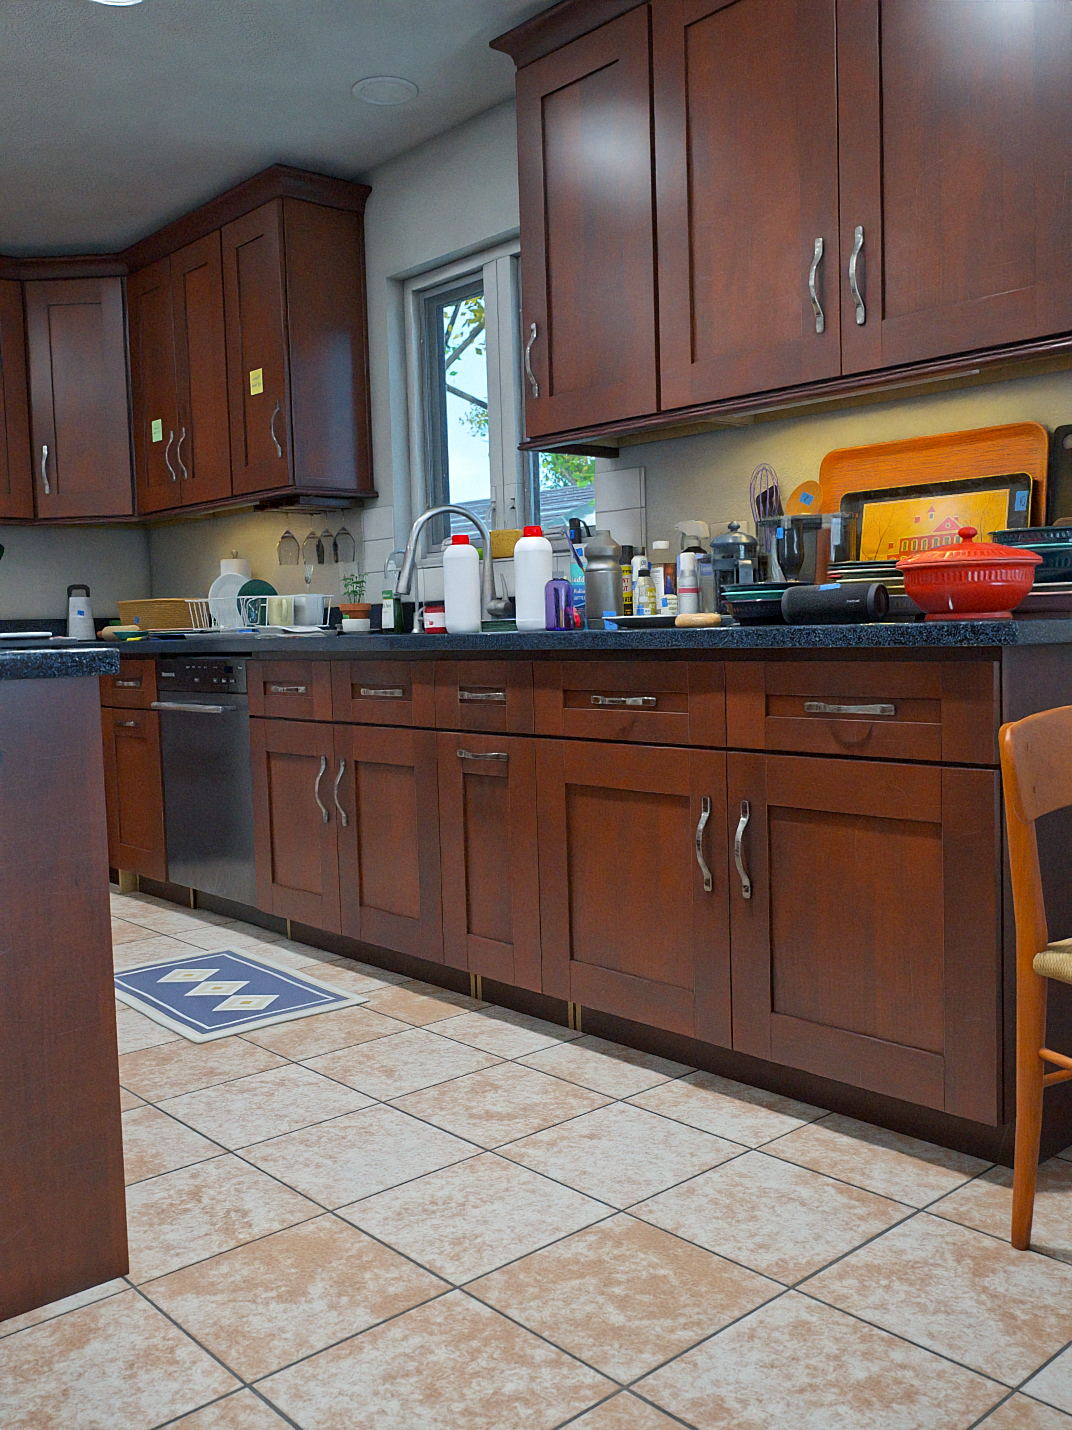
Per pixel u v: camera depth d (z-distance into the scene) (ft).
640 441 10.984
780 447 9.932
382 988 10.824
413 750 10.307
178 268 14.892
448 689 9.905
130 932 13.130
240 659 12.380
